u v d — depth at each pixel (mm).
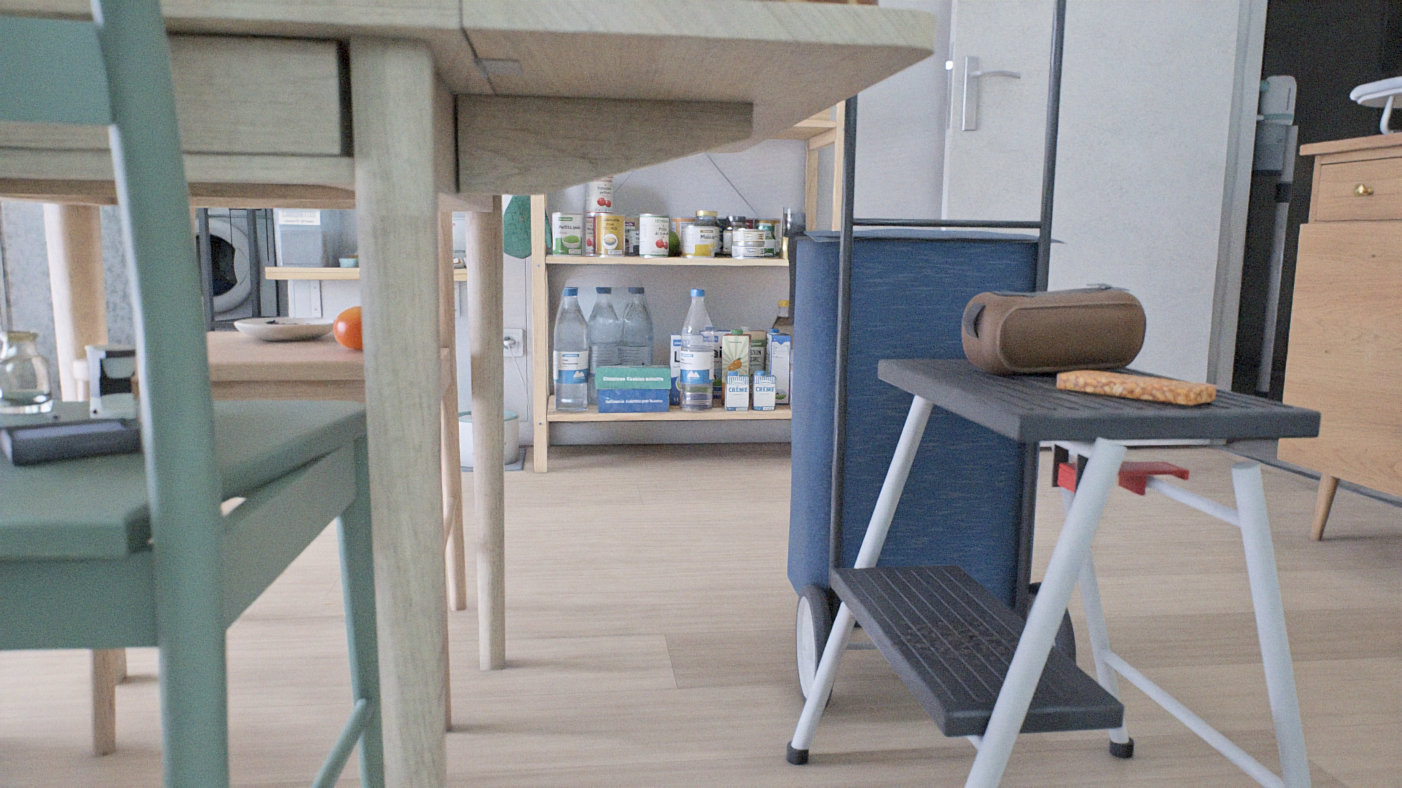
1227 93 2874
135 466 613
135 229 473
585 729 1244
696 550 1968
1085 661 1468
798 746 1167
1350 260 1909
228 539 554
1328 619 1648
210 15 579
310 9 585
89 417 773
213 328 4567
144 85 457
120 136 461
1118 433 769
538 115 877
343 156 661
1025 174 2833
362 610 863
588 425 2954
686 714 1287
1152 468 960
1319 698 1358
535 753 1184
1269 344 3236
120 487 562
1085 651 1504
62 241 1250
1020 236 1301
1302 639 1562
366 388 657
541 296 2537
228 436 708
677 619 1609
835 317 1276
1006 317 938
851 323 1273
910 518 1315
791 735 1236
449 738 1216
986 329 950
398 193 640
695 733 1237
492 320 1333
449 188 836
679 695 1340
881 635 949
